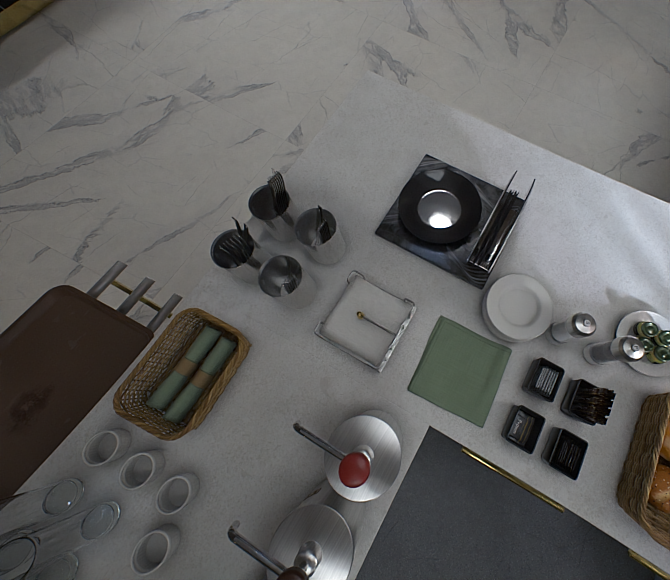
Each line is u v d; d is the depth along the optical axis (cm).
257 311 86.7
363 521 70.9
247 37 237.7
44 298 91.7
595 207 98.1
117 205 195.0
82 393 85.9
